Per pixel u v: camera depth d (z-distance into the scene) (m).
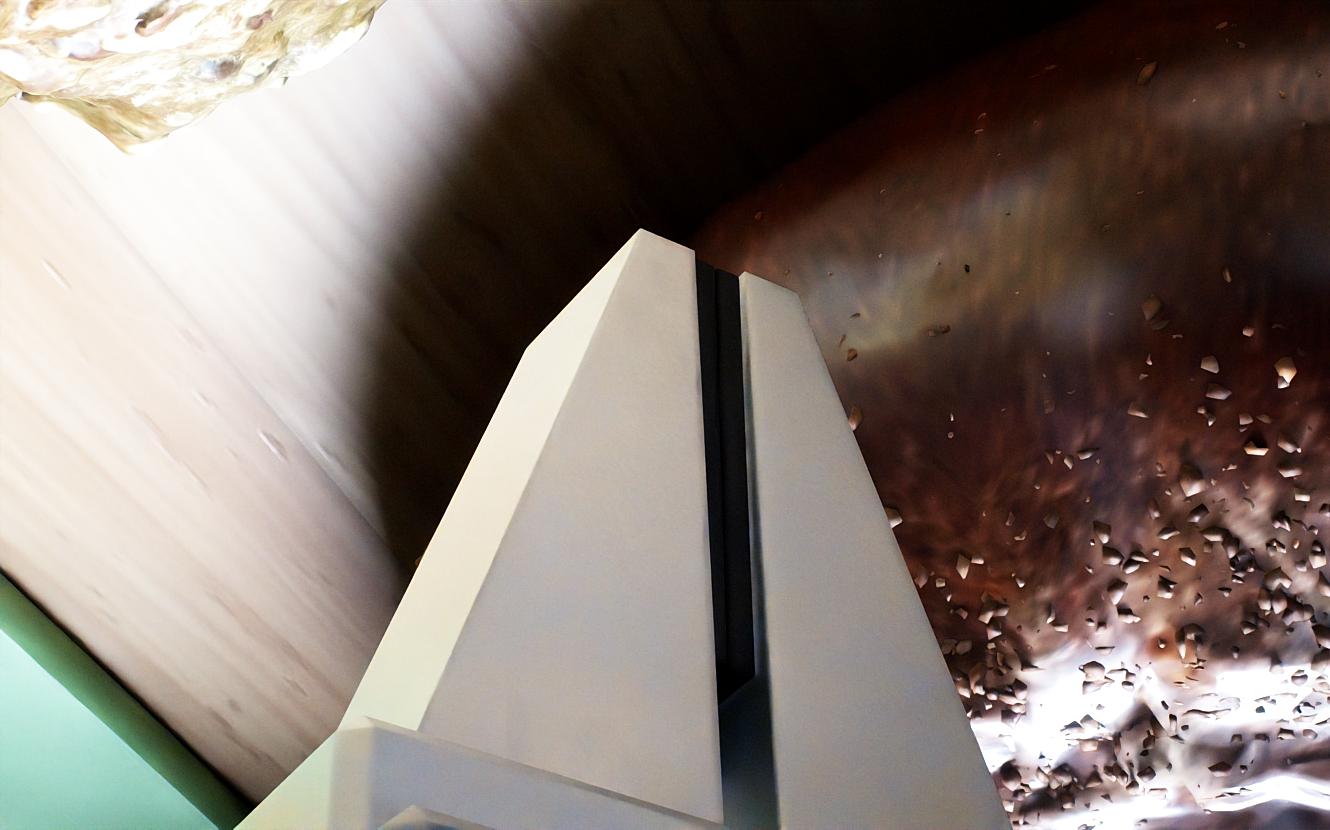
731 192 0.272
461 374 0.294
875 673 0.168
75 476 0.307
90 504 0.311
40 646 0.324
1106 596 0.212
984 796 0.167
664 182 0.270
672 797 0.152
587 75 0.258
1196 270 0.208
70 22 0.201
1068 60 0.224
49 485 0.308
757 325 0.180
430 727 0.145
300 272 0.280
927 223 0.221
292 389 0.295
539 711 0.150
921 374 0.218
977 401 0.215
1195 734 0.217
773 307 0.183
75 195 0.270
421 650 0.157
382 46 0.255
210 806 0.354
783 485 0.173
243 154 0.266
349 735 0.140
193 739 0.352
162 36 0.207
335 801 0.138
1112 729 0.219
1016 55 0.230
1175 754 0.217
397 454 0.305
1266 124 0.210
